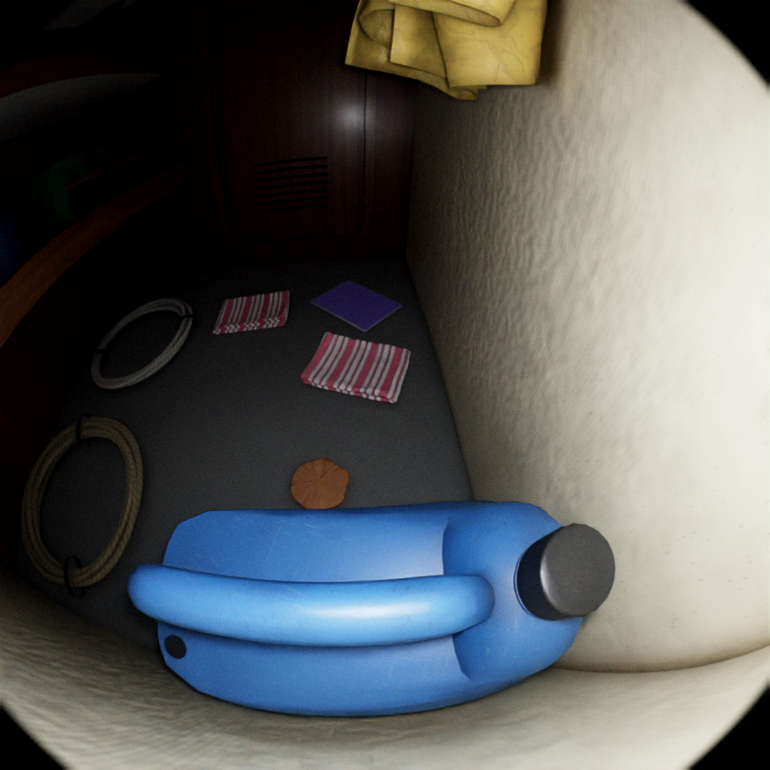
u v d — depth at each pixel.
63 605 0.284
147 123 0.594
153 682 0.158
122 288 0.932
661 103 0.076
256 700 0.129
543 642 0.121
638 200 0.142
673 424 0.141
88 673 0.096
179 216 0.911
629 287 0.175
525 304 0.342
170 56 0.395
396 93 0.683
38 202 0.302
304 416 0.659
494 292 0.426
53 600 0.276
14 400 0.418
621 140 0.133
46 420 0.549
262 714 0.160
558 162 0.222
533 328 0.330
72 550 0.378
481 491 0.498
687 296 0.121
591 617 0.186
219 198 0.888
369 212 1.007
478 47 0.155
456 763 0.076
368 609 0.109
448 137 0.511
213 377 0.727
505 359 0.408
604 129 0.145
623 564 0.168
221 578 0.118
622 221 0.166
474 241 0.477
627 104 0.107
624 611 0.149
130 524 0.424
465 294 0.548
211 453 0.585
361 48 0.229
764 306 0.061
